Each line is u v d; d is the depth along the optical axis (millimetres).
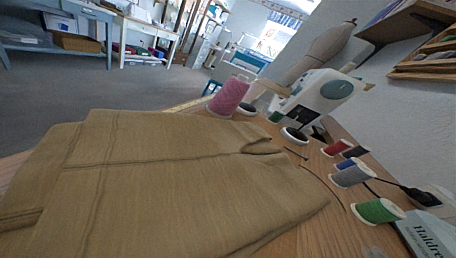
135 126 152
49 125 852
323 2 1273
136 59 2160
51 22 1347
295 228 138
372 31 902
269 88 887
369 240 163
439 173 310
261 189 140
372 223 183
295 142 303
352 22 1097
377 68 861
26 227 79
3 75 1056
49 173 96
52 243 70
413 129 424
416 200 262
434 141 360
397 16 675
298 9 3181
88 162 106
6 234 75
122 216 89
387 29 813
